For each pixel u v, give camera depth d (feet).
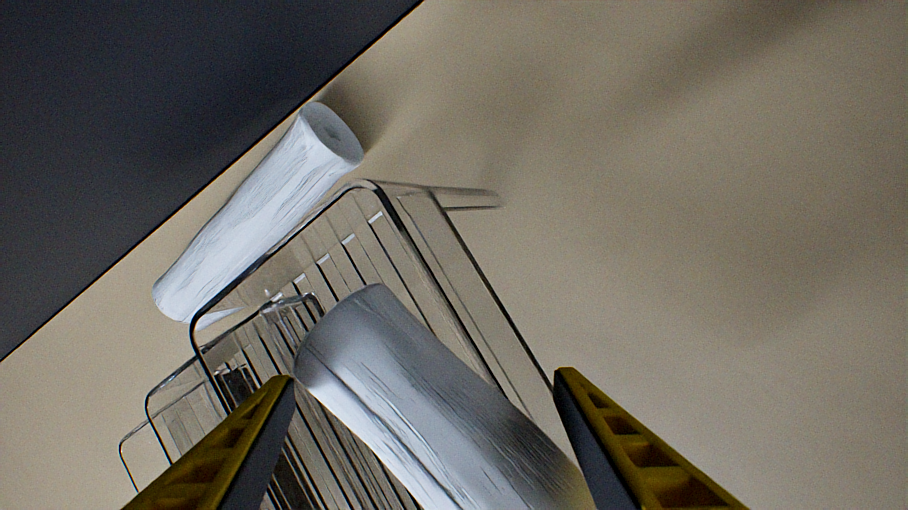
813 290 0.664
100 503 1.330
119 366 1.244
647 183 0.730
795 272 0.670
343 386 0.421
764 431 0.702
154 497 0.295
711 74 0.685
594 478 0.353
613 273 0.761
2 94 0.624
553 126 0.774
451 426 0.394
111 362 1.255
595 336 0.781
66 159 0.790
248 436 0.354
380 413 0.410
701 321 0.720
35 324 1.330
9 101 0.639
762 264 0.683
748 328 0.698
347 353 0.423
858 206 0.636
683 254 0.721
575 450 0.396
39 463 1.425
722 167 0.691
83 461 1.342
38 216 0.894
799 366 0.678
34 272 1.072
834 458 0.673
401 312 0.456
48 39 0.585
